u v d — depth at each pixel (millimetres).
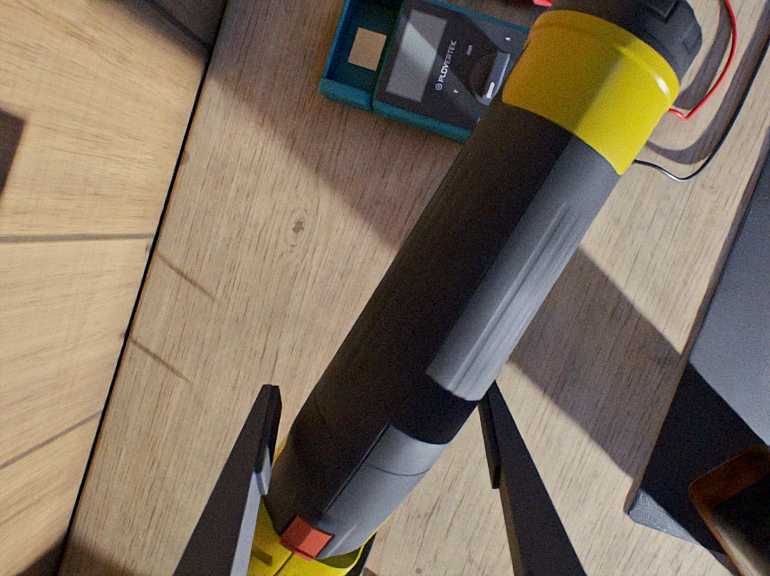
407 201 467
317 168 470
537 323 465
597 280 460
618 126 156
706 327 454
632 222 455
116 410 497
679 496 465
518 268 156
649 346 460
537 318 465
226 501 157
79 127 348
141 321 490
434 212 165
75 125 344
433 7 422
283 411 486
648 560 471
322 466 170
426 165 464
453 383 158
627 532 471
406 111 429
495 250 155
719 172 448
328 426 168
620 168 162
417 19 423
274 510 188
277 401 188
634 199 454
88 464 507
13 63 285
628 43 152
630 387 463
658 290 457
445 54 423
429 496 481
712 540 465
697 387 458
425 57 424
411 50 425
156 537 502
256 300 481
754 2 438
